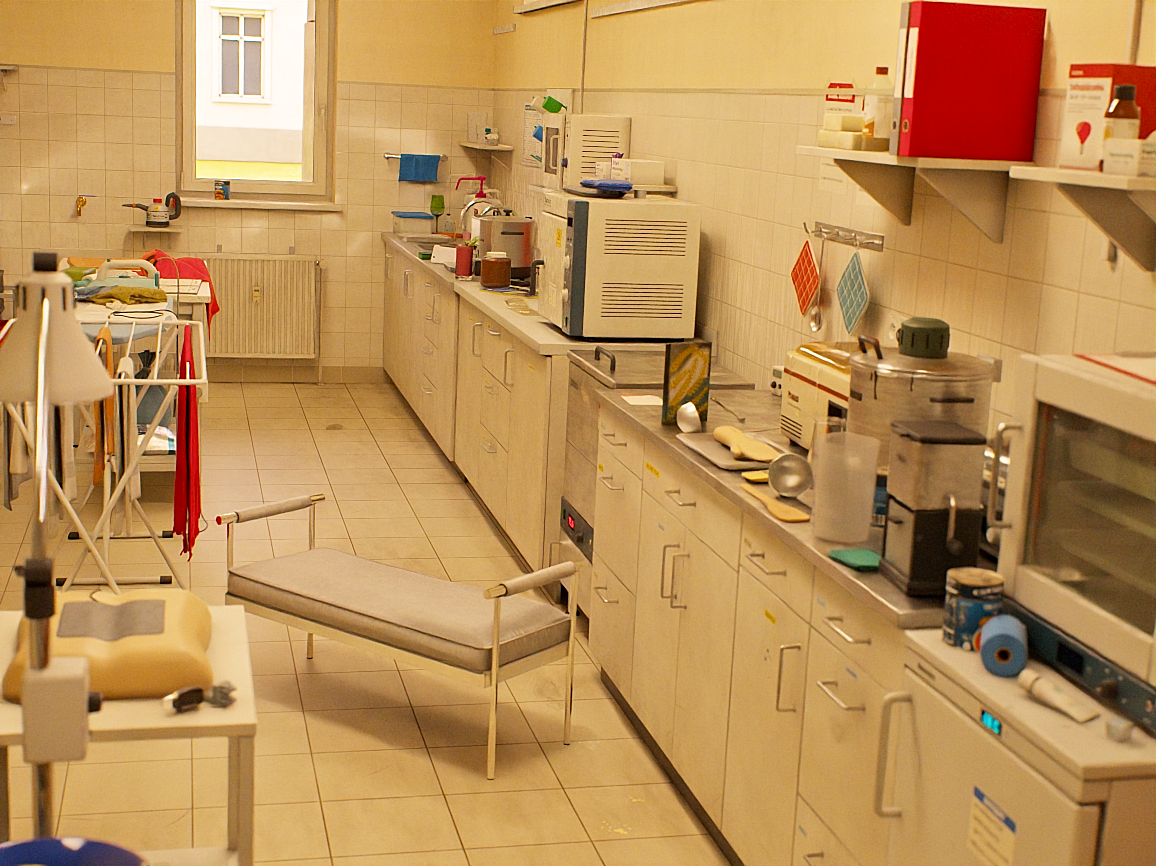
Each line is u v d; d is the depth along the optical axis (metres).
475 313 6.728
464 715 4.532
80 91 9.032
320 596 4.386
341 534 6.340
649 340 5.577
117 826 3.753
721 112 5.504
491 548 6.243
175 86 9.324
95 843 1.858
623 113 6.733
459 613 4.209
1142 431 2.242
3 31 8.881
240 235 9.387
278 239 9.441
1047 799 2.220
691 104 5.829
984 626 2.535
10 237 9.099
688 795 4.015
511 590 4.033
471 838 3.777
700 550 3.782
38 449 2.126
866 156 3.667
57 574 5.651
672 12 6.057
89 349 2.226
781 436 4.116
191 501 4.544
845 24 4.471
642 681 4.262
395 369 9.126
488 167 9.641
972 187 3.567
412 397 8.444
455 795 4.007
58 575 5.640
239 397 9.072
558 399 5.439
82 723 2.124
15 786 3.940
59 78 8.994
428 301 7.889
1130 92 2.796
